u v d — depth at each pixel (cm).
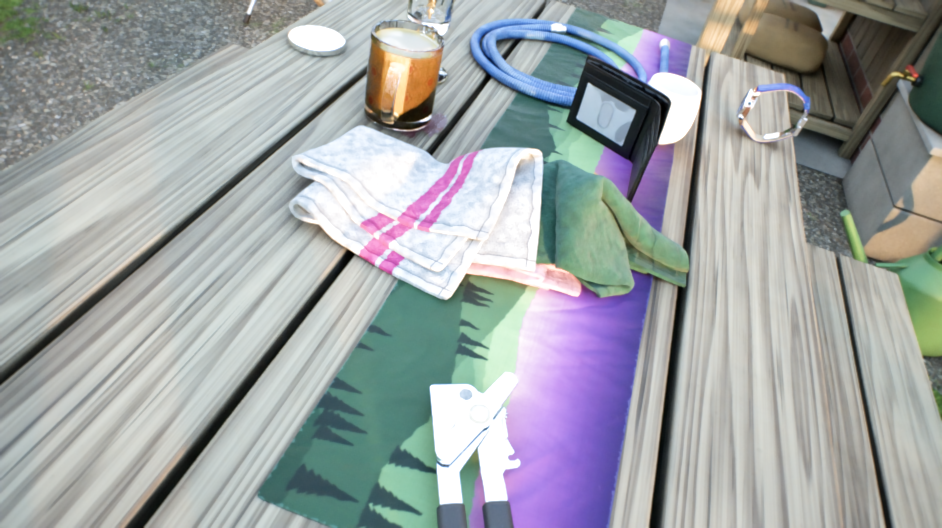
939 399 176.8
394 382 50.0
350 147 67.5
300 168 64.7
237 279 54.6
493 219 60.0
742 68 115.4
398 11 102.8
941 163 198.6
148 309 50.4
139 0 251.1
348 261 61.8
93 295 50.7
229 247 57.1
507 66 91.7
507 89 90.7
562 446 48.9
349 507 42.1
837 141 288.0
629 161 82.7
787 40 294.6
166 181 61.8
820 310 118.9
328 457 44.3
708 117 97.3
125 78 209.8
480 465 44.8
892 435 99.4
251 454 43.4
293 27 91.1
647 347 58.7
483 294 59.2
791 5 327.0
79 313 49.9
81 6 238.3
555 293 61.4
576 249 59.4
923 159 202.3
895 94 255.7
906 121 223.2
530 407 51.0
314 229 61.1
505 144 79.5
